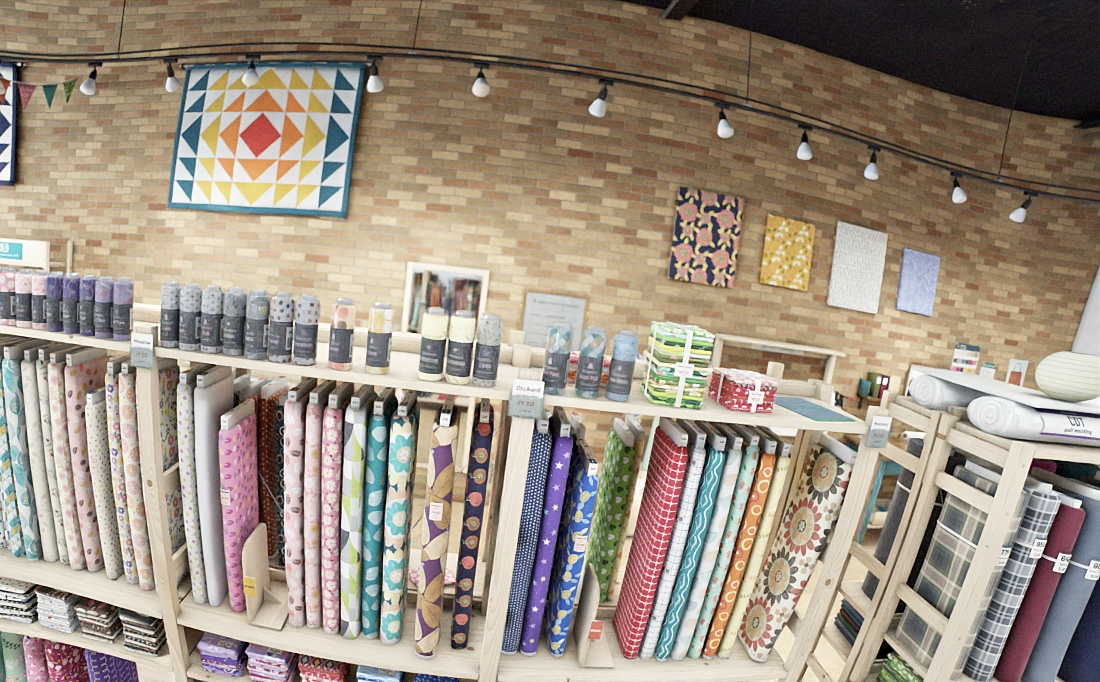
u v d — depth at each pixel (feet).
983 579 3.801
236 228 13.638
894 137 13.356
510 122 13.305
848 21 10.845
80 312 3.678
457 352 3.767
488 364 3.791
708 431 4.394
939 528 4.507
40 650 4.539
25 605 4.191
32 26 12.356
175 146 13.043
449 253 13.869
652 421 14.726
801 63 13.002
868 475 3.962
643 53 12.995
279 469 5.017
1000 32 9.860
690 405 3.869
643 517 4.703
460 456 14.740
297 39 12.765
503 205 13.677
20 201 13.259
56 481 4.216
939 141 13.362
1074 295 14.267
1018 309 14.326
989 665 4.087
